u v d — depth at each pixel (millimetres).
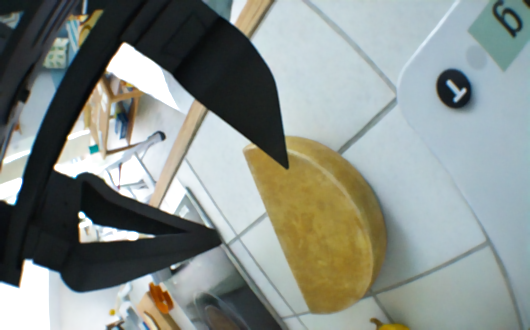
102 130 1987
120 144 2930
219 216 286
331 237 160
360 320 199
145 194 2818
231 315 339
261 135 96
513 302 103
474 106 94
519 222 86
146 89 599
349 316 206
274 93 83
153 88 576
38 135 58
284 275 246
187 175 304
